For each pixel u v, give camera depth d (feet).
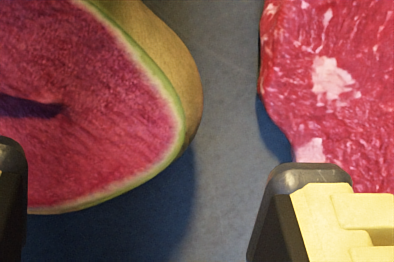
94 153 0.994
